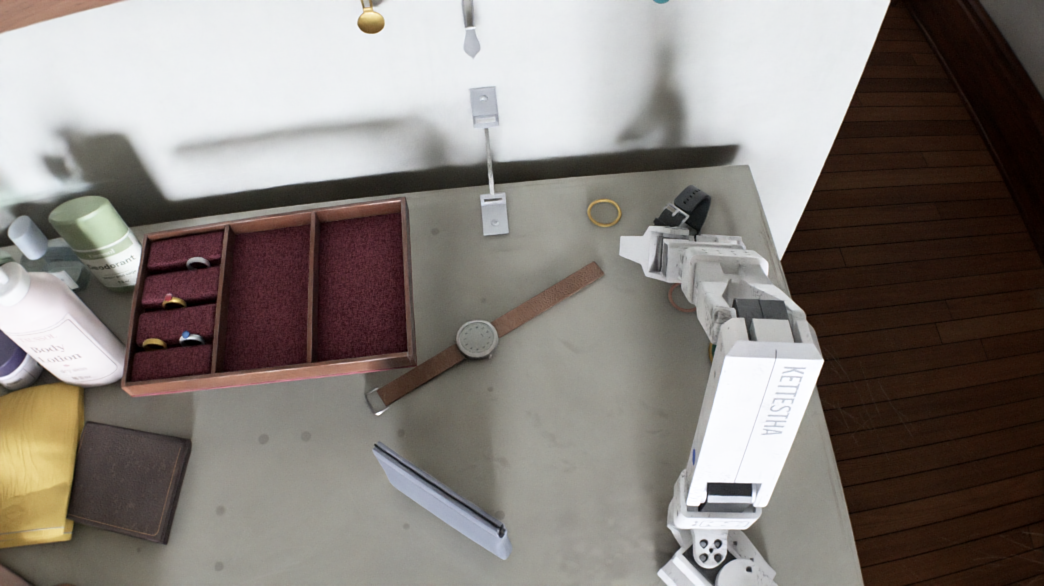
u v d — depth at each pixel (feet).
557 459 1.979
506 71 2.154
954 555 4.413
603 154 2.521
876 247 5.646
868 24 2.068
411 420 2.043
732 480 1.433
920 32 6.987
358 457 1.992
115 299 2.261
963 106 6.448
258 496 1.938
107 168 2.282
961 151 6.156
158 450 1.955
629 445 1.993
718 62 2.187
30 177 2.249
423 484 1.623
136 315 1.901
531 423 2.032
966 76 6.357
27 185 2.280
